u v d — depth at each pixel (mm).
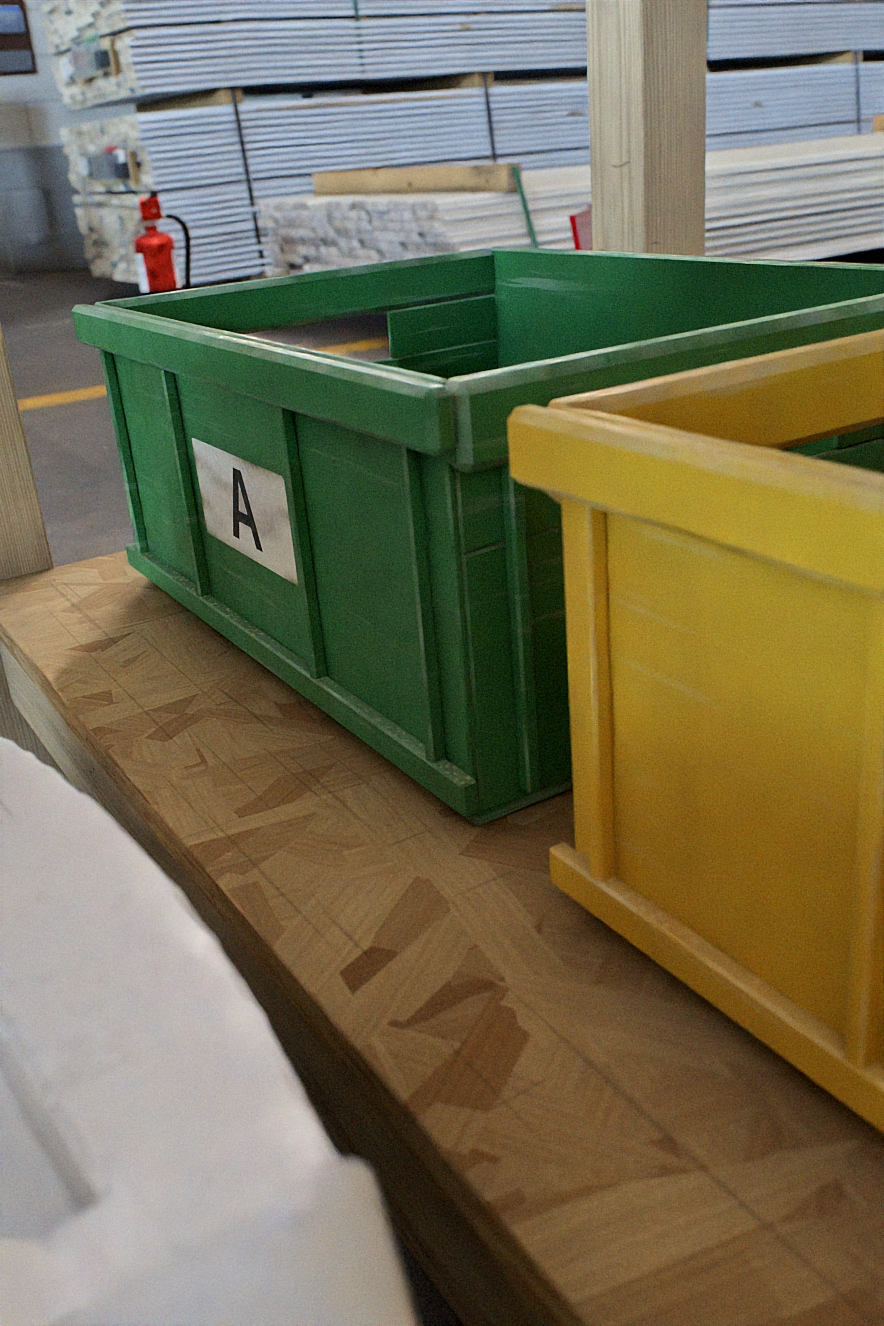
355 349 3081
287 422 486
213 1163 206
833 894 292
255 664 618
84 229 4766
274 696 579
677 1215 287
